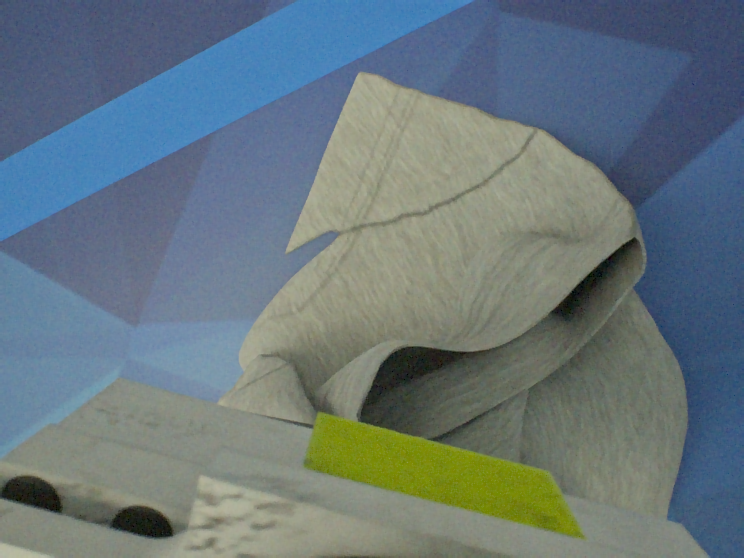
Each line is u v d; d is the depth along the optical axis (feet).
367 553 0.176
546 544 0.187
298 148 0.784
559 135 0.713
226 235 0.799
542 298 0.555
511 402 0.545
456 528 0.182
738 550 0.646
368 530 0.175
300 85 0.787
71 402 0.836
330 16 0.784
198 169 0.813
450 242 0.719
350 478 0.195
